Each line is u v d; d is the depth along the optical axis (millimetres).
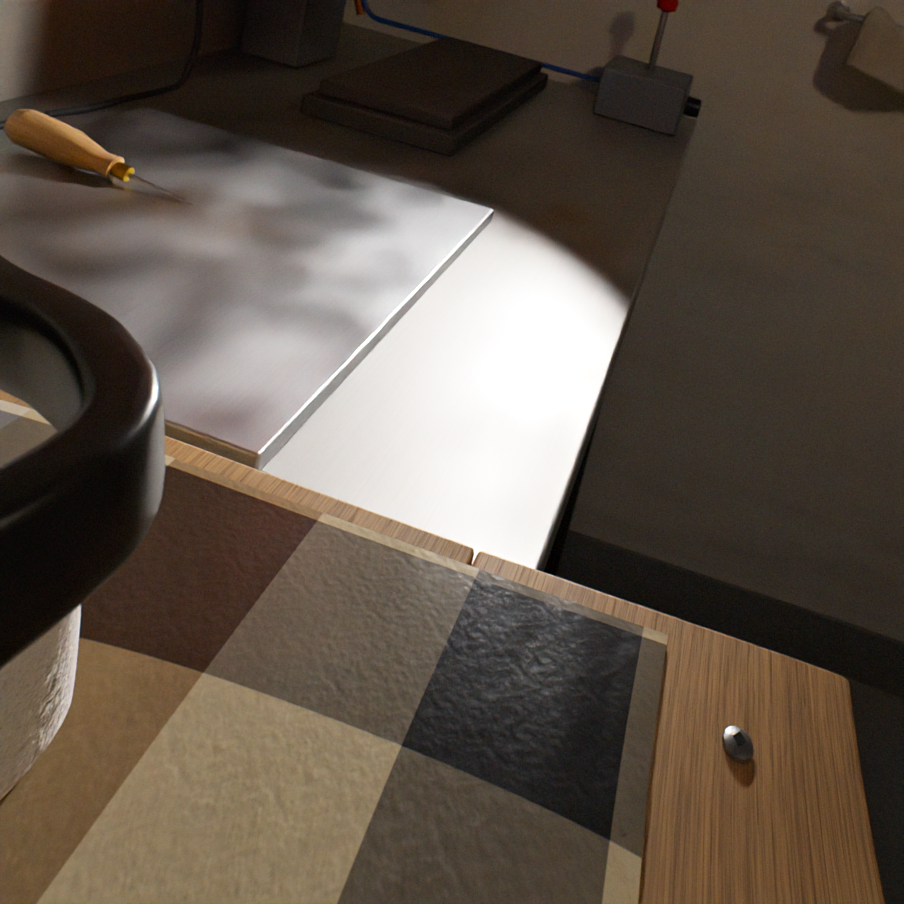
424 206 710
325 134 850
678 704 271
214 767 228
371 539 303
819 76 1259
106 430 144
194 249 559
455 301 598
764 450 1360
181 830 218
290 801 224
